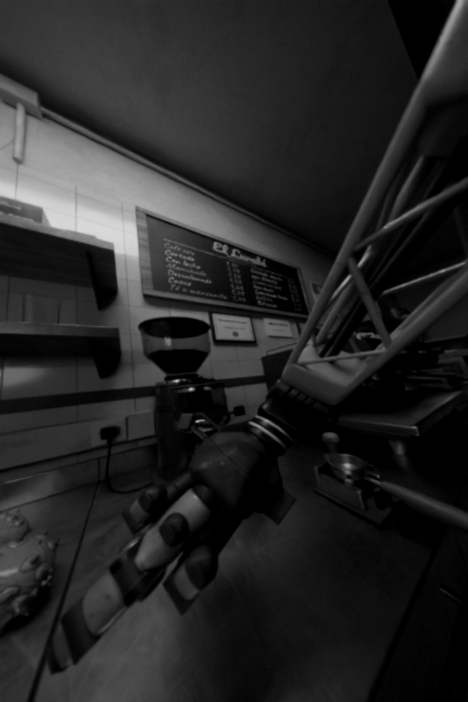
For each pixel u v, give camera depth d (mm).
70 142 739
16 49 613
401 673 153
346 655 155
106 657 168
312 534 274
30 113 683
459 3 54
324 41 658
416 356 709
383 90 790
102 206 732
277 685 143
